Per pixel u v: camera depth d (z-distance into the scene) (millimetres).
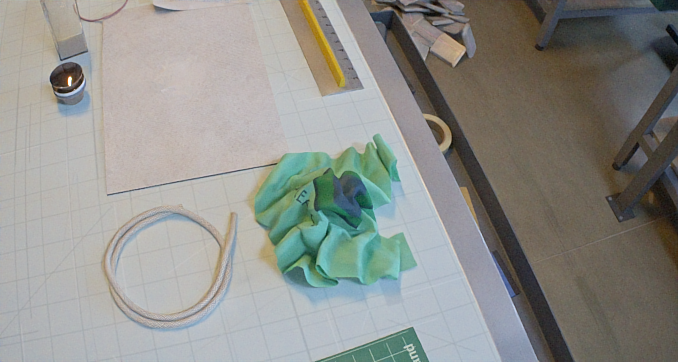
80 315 779
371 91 1056
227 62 1062
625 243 2019
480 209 1173
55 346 749
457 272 870
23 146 929
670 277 1951
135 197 894
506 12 2690
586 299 1880
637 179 1958
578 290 1897
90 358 746
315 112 1017
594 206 2099
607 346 1787
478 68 2443
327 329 806
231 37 1101
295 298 827
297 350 785
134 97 1001
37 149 928
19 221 850
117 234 845
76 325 770
